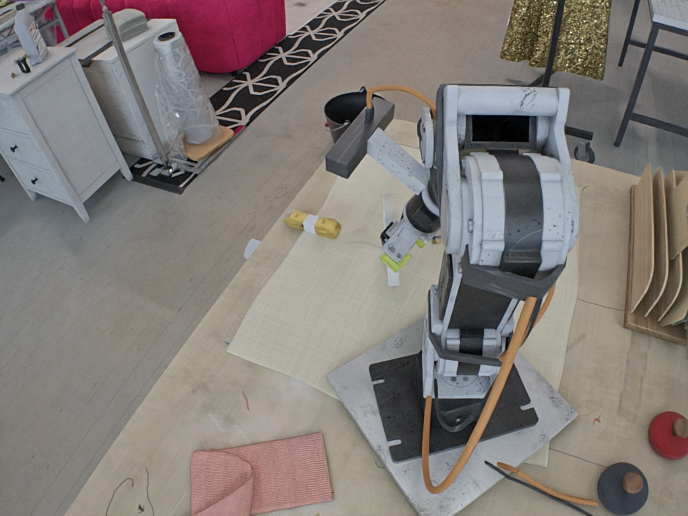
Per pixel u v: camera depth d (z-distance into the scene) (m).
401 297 0.655
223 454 0.516
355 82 2.876
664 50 2.629
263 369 0.596
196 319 1.750
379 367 0.562
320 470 0.500
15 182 2.526
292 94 2.837
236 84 2.996
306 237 0.748
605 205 0.745
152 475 0.507
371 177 0.836
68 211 2.272
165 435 0.541
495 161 0.257
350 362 0.580
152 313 1.784
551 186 0.241
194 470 0.503
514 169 0.249
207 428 0.545
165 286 1.873
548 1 1.968
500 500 0.461
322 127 2.553
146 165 2.462
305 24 3.623
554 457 0.485
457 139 0.294
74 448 1.414
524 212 0.240
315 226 0.735
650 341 0.567
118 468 0.513
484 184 0.246
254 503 0.478
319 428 0.537
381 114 0.546
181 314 1.771
